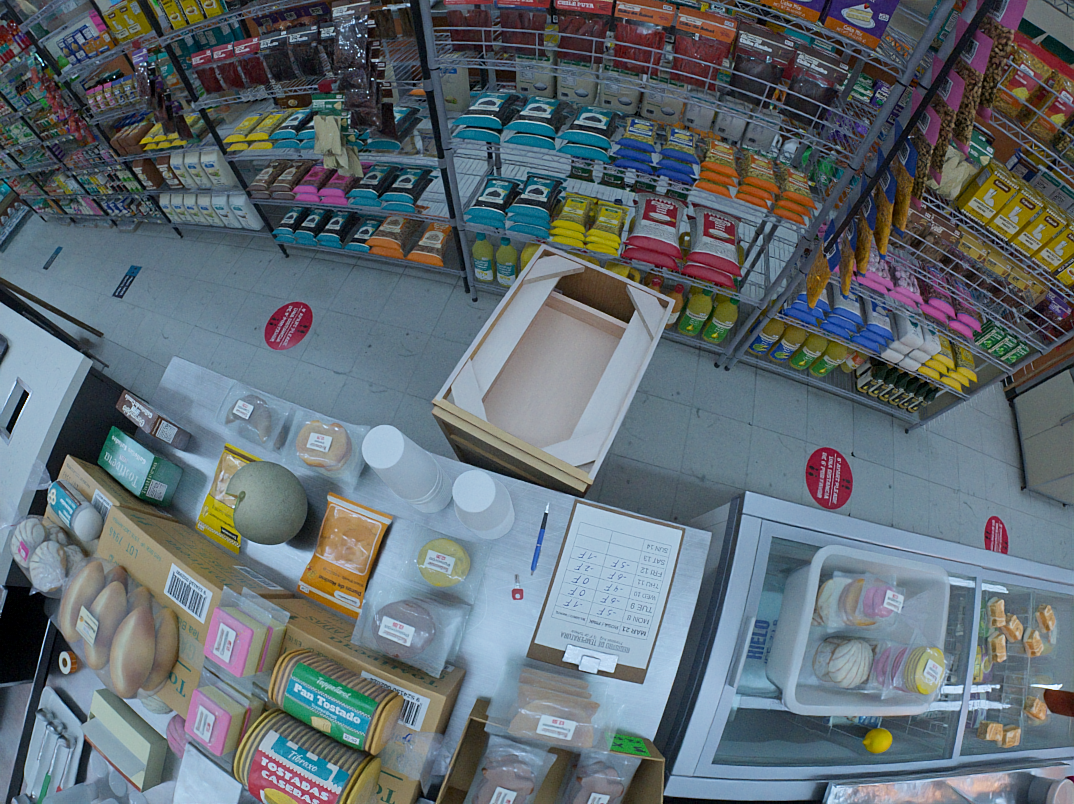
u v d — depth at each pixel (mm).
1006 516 1502
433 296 2064
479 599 748
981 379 1246
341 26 838
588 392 1086
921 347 1209
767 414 1803
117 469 721
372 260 2173
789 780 565
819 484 1663
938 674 434
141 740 486
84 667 574
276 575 753
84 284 2304
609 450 1751
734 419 1797
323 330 2000
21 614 589
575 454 888
